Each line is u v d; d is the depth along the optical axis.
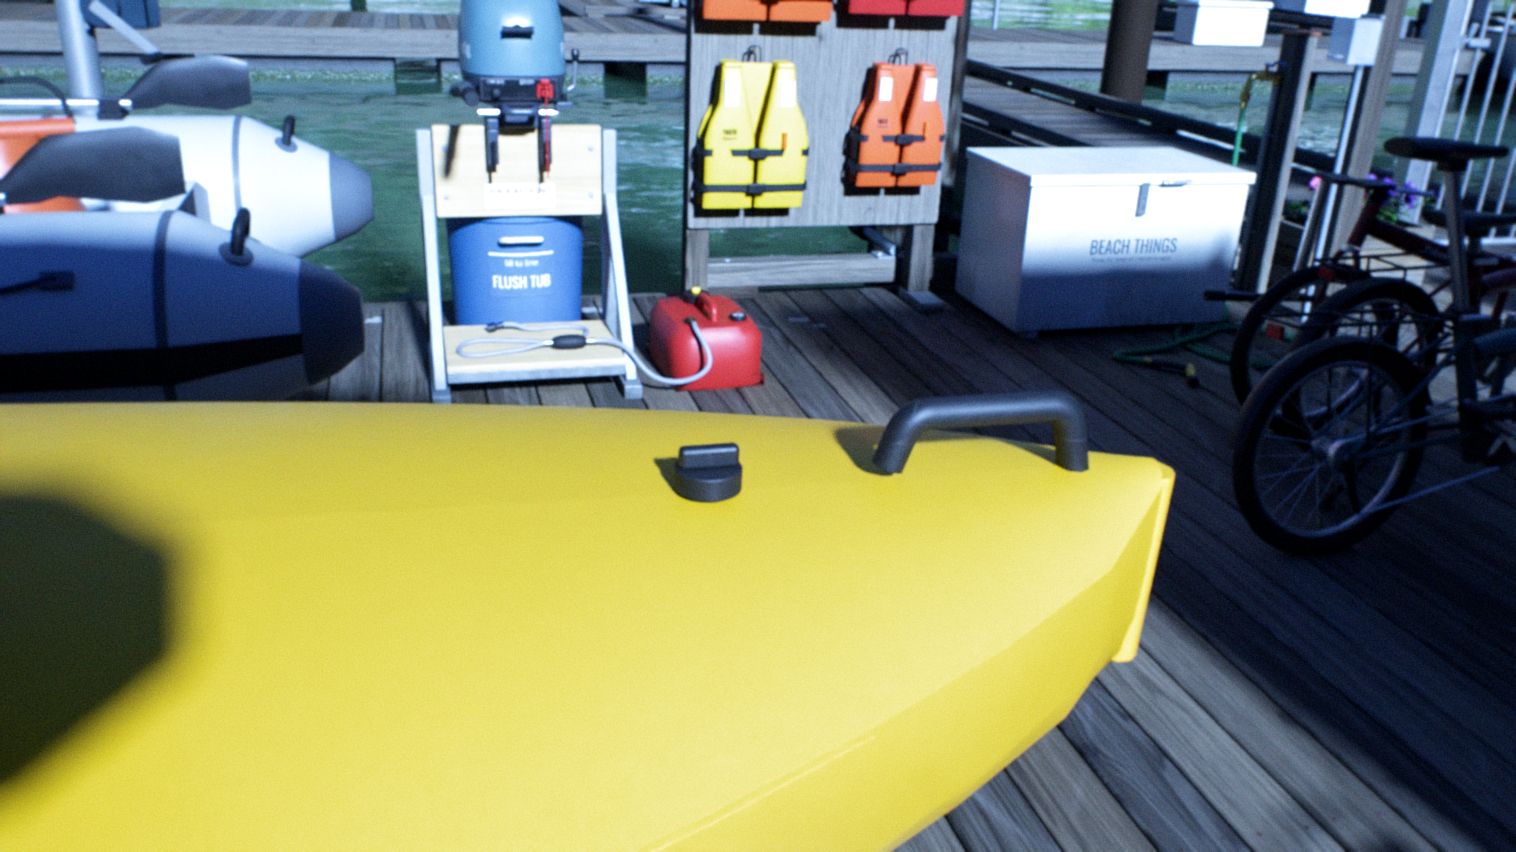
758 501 0.601
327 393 3.476
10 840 0.384
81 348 1.987
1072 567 0.582
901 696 0.495
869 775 0.493
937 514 0.602
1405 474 2.775
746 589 0.532
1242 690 2.258
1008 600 0.553
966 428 3.392
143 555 0.515
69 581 0.493
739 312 3.623
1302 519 2.946
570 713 0.459
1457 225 2.625
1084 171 4.041
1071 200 4.006
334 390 3.446
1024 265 4.051
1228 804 1.956
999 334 4.202
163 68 3.016
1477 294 3.232
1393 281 3.109
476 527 0.558
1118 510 0.630
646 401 3.474
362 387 3.477
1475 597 2.624
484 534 0.552
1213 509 2.976
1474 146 2.558
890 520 0.593
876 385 3.679
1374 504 2.786
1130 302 4.219
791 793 0.462
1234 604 2.564
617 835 0.421
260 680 0.453
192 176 2.963
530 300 3.755
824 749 0.466
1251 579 2.654
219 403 0.764
